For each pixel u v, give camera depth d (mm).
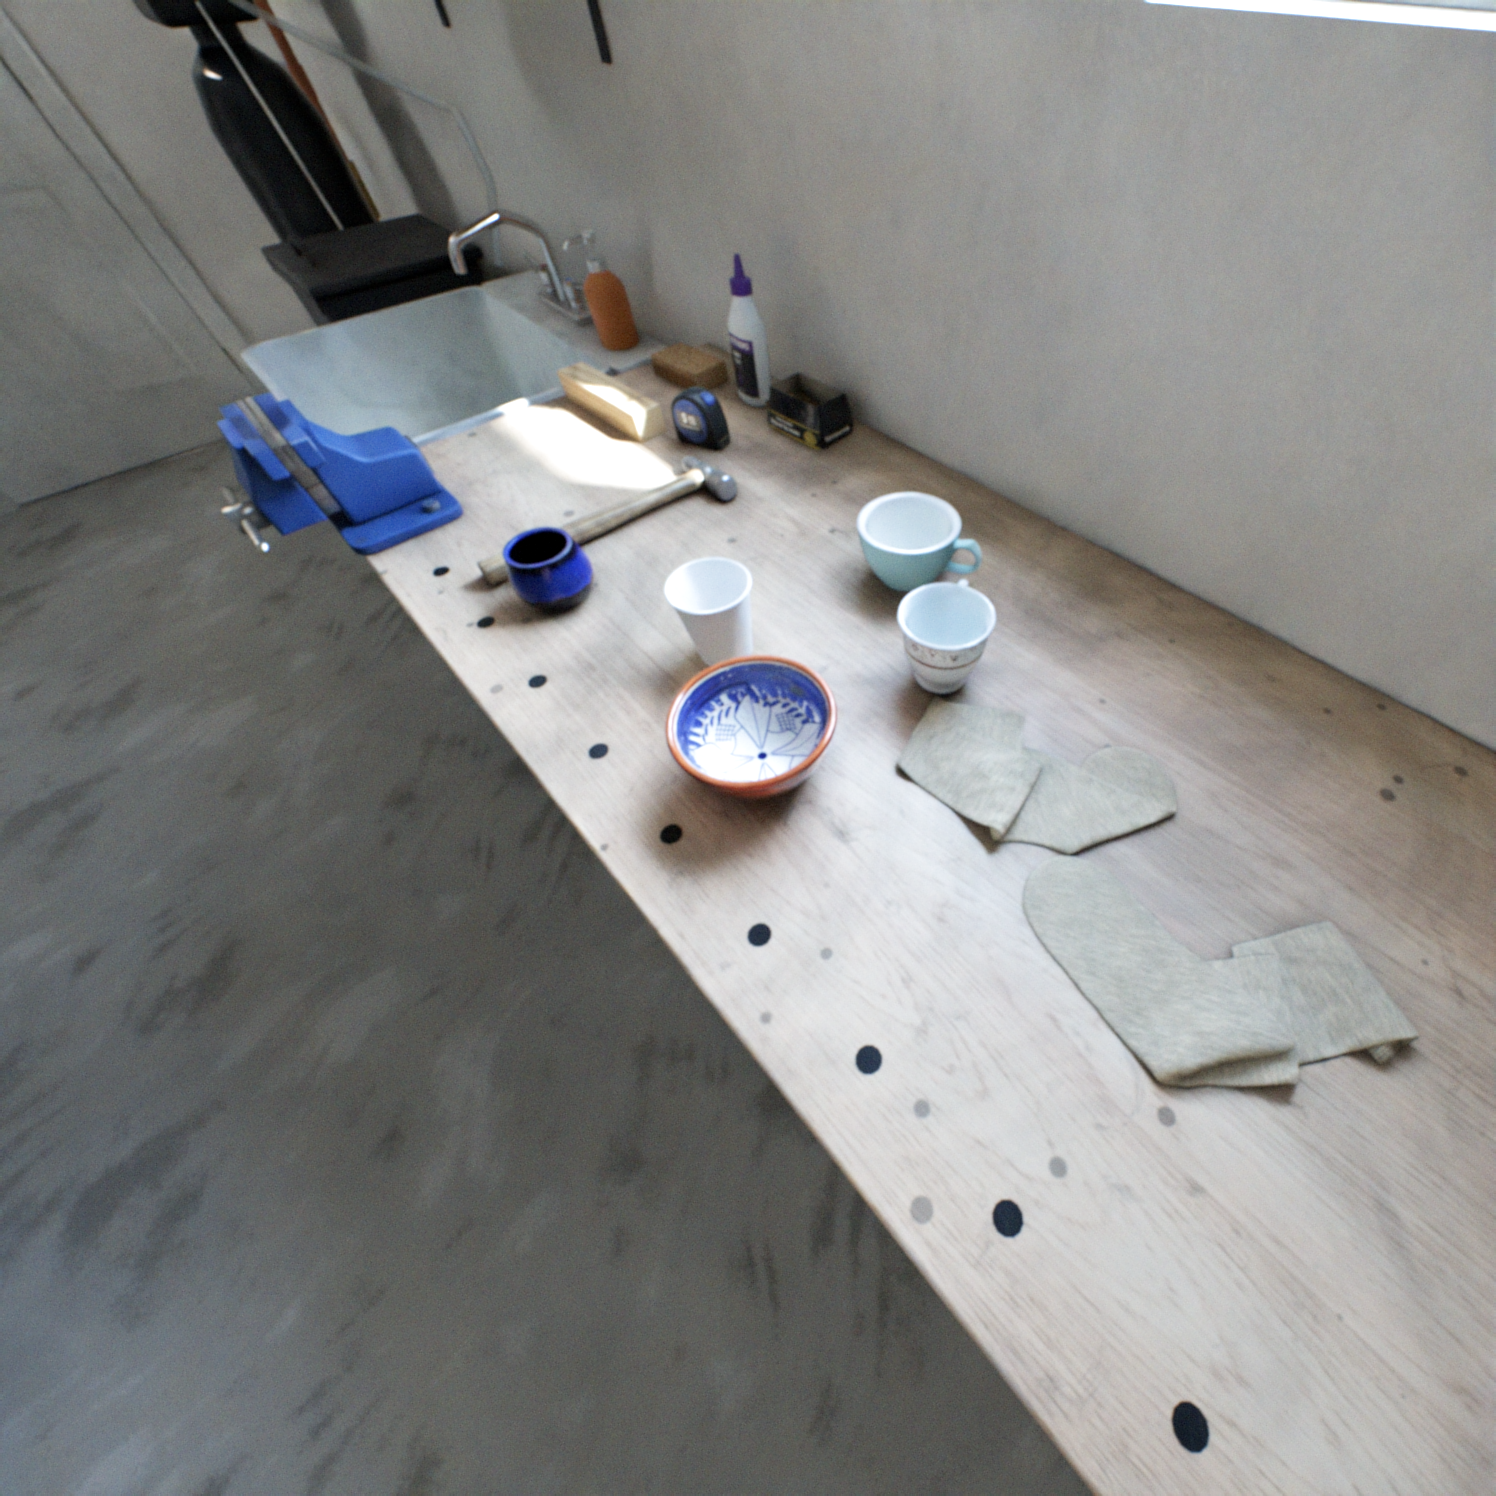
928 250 685
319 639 1950
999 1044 420
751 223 851
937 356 755
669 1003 1311
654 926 470
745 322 848
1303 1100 400
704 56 752
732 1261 1065
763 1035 424
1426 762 553
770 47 683
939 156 619
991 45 535
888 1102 401
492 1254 1072
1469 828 514
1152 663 624
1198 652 633
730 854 504
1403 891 483
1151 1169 379
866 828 517
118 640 1951
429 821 1569
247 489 671
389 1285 1049
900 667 623
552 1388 976
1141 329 576
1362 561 554
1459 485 478
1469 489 475
